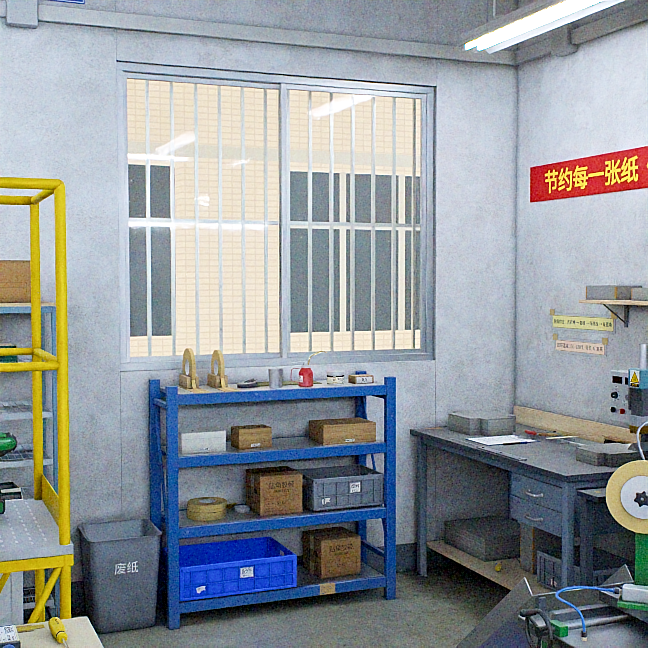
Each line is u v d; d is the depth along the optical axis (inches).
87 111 193.92
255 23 205.89
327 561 203.67
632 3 193.28
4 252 189.26
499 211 229.76
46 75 190.77
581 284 209.41
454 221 225.45
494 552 207.92
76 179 193.68
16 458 176.52
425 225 224.85
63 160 192.61
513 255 231.69
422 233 224.65
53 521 108.66
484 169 227.79
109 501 198.79
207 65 202.46
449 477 227.82
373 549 211.77
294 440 206.77
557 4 176.19
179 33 198.61
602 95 202.00
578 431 209.57
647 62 189.65
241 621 192.26
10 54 188.17
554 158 217.30
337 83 214.78
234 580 192.17
